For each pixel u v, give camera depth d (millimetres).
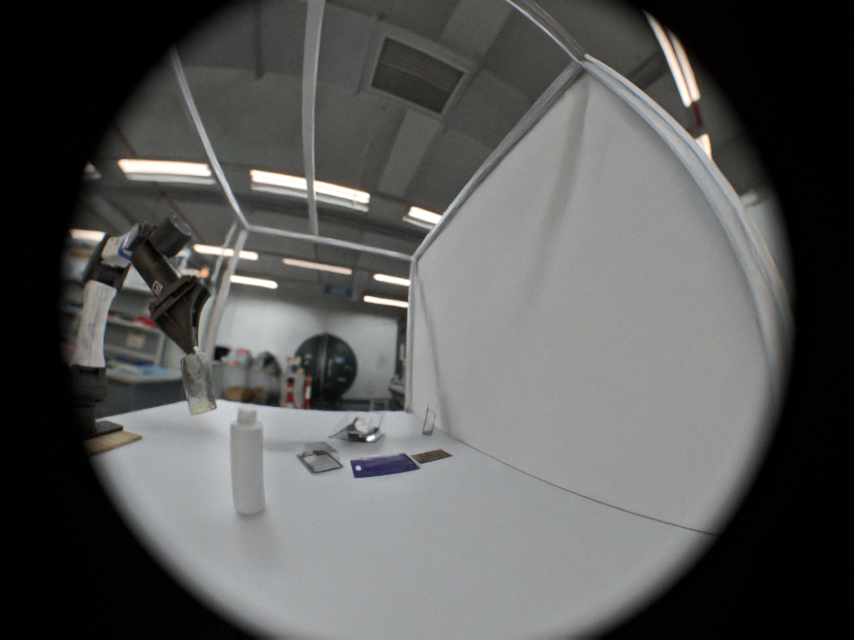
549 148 414
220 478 228
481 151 1854
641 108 179
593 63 233
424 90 830
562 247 388
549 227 422
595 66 234
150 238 178
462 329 724
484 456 489
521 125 473
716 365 130
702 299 155
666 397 182
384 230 2512
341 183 1653
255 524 163
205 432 374
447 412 731
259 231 958
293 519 198
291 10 354
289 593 87
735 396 101
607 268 295
